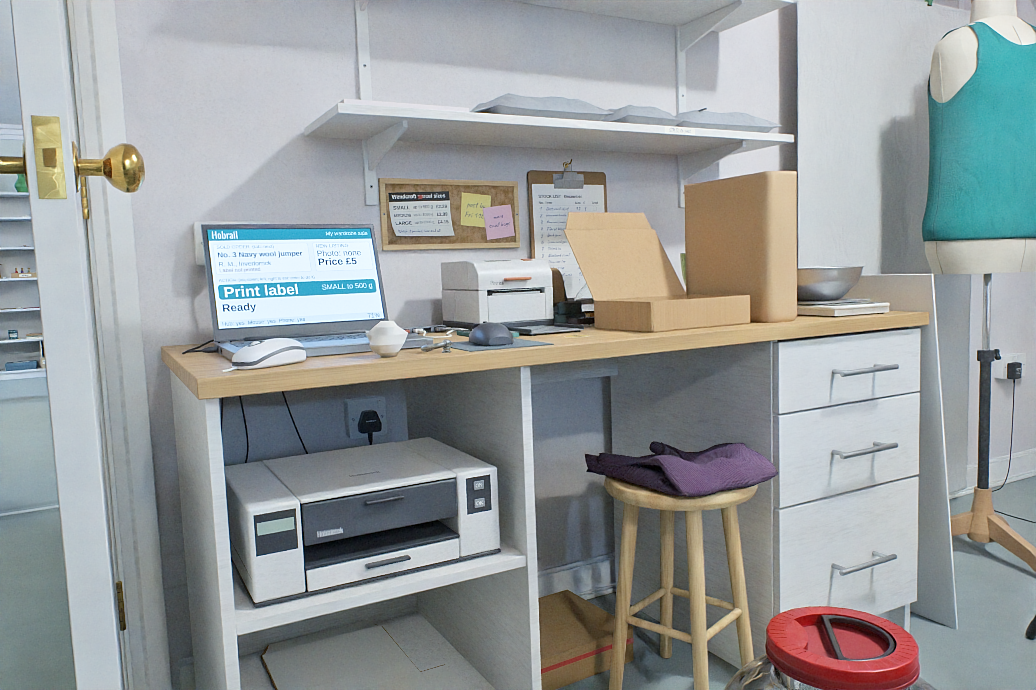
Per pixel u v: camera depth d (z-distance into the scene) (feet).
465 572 4.104
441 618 5.490
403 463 4.416
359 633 5.478
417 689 4.711
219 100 5.180
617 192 6.754
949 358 8.703
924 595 6.182
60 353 2.563
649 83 6.837
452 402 5.011
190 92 5.093
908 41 8.012
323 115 4.964
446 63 5.925
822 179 7.551
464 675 4.946
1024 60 6.635
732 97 7.301
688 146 6.527
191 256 5.164
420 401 5.516
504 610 4.573
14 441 14.784
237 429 5.378
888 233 8.068
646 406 6.239
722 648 5.671
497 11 6.097
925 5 8.094
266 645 5.392
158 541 5.129
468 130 5.420
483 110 5.368
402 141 5.801
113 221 4.878
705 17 6.622
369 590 3.879
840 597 5.433
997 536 7.219
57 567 8.041
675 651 5.820
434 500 4.095
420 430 5.562
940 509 5.894
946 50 6.811
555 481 6.652
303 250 4.817
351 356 3.985
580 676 5.456
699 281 5.683
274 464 4.506
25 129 2.475
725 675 5.456
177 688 5.307
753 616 5.366
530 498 4.245
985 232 6.745
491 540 4.278
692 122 6.098
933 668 5.447
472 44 6.015
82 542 2.631
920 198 8.265
